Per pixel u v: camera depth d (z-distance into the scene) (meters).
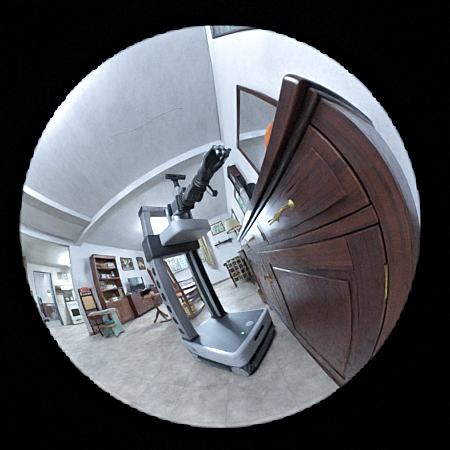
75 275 1.202
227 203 3.824
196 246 1.038
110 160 0.970
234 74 0.411
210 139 1.500
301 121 0.086
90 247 1.993
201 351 0.478
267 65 0.197
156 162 1.458
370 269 0.061
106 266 2.245
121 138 0.832
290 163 0.158
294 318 0.398
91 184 1.015
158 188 1.974
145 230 0.812
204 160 0.398
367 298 0.058
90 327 0.869
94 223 1.487
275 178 0.211
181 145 1.400
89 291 1.397
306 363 0.224
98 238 2.112
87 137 0.495
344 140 0.055
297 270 0.291
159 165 1.537
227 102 0.780
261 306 1.206
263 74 0.274
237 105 0.670
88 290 1.382
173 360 0.573
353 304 0.089
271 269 0.527
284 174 0.188
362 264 0.076
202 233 0.943
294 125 0.101
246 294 1.860
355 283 0.092
